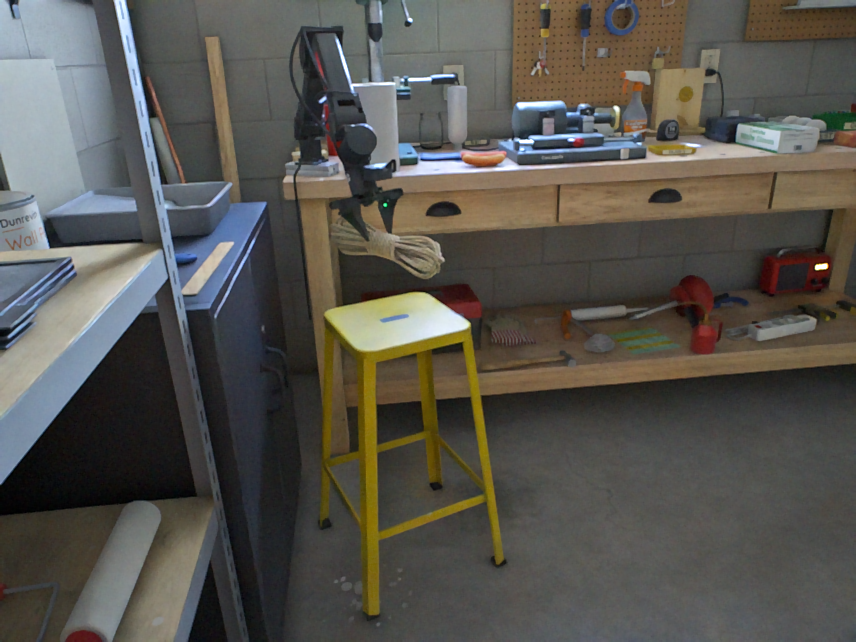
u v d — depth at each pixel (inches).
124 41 30.56
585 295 104.27
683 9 88.29
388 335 53.86
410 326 55.46
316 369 103.93
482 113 91.50
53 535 39.00
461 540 67.27
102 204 58.01
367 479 54.38
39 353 22.30
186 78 85.49
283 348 69.27
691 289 92.01
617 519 69.43
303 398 96.24
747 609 57.89
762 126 74.98
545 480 76.09
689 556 64.08
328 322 57.41
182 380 38.89
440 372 81.62
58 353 22.27
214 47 83.78
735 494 72.57
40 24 57.27
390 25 85.81
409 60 87.73
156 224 35.18
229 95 86.88
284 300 98.85
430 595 60.63
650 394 93.82
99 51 70.35
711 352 83.58
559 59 88.97
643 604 58.81
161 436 41.15
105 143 70.10
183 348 36.61
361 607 59.60
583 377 83.30
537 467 78.49
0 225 37.19
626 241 101.47
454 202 72.09
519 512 71.01
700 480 75.09
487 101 90.95
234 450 42.17
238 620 44.75
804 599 58.70
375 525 55.68
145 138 32.56
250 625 48.02
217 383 40.17
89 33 67.99
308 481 77.47
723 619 56.98
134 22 82.33
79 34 65.44
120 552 34.31
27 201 38.53
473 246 98.94
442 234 97.66
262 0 83.00
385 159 67.96
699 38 90.91
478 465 79.28
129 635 32.01
